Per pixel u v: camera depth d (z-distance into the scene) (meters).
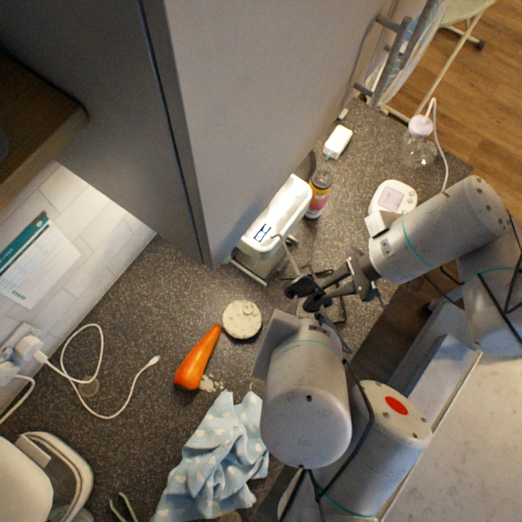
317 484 0.538
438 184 1.336
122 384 1.125
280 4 0.345
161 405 1.111
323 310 0.809
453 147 2.446
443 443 1.066
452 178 1.344
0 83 0.432
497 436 1.074
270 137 0.515
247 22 0.318
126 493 1.046
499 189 2.370
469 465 1.052
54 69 0.402
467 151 2.441
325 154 1.358
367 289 0.809
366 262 0.800
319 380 0.499
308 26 0.418
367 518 0.532
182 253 1.243
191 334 1.171
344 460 0.518
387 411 0.514
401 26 0.587
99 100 0.394
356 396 0.528
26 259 0.827
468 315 0.681
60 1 0.297
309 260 1.246
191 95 0.311
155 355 1.150
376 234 0.764
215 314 1.190
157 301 1.196
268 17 0.341
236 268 1.233
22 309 0.914
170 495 1.020
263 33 0.349
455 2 1.614
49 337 1.083
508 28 2.733
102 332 1.166
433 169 1.352
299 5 0.375
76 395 1.113
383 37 0.703
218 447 1.021
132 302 1.194
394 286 1.229
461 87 2.579
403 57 0.739
